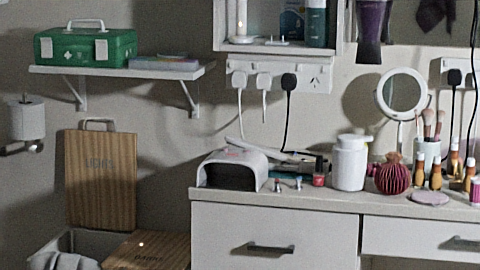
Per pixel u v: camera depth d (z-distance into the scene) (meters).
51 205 2.911
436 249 2.172
